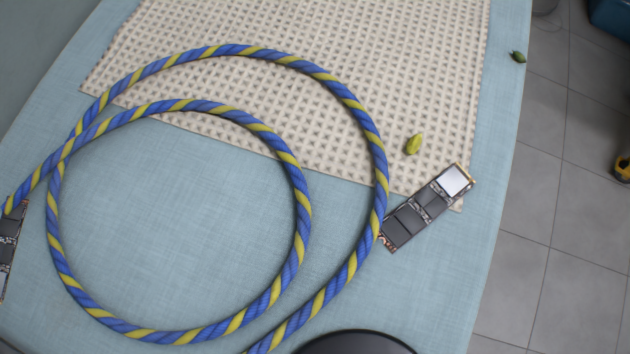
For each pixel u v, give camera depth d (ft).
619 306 3.822
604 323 3.754
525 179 4.329
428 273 0.982
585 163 4.442
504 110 1.162
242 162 1.068
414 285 0.970
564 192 4.292
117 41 1.186
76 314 0.906
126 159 1.059
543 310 3.807
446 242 1.012
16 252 0.950
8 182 1.020
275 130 1.100
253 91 1.142
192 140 1.086
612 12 4.948
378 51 1.210
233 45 1.155
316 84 1.149
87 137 1.032
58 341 0.878
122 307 0.921
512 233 4.097
